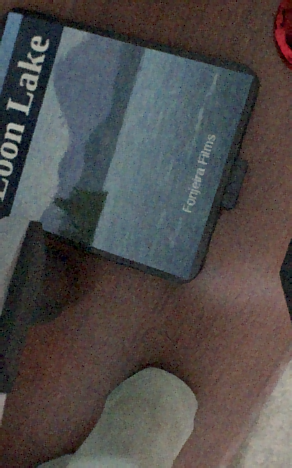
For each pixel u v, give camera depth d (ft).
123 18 1.037
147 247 0.980
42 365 1.084
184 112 0.962
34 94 1.022
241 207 0.995
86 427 1.066
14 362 0.214
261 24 0.983
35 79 1.021
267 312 0.988
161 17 1.022
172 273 0.971
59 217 1.015
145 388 0.947
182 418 0.924
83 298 1.063
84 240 1.005
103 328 1.055
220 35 0.999
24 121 1.027
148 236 0.979
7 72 1.033
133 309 1.042
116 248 0.992
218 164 0.950
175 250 0.969
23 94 1.026
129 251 0.987
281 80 0.977
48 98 1.016
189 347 1.020
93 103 0.997
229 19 0.995
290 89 0.974
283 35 0.951
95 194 0.999
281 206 0.980
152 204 0.976
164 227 0.972
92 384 1.062
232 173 0.950
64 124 1.010
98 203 0.998
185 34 1.012
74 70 1.004
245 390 0.999
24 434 1.094
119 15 1.039
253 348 0.994
